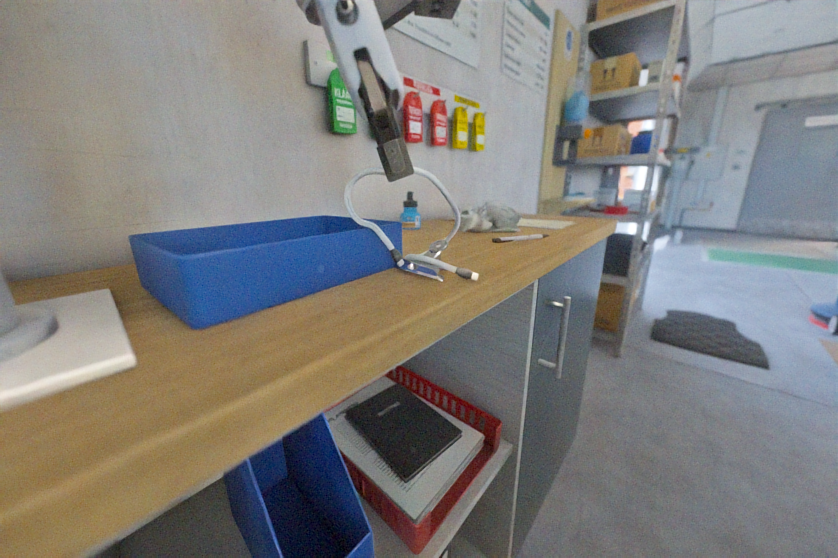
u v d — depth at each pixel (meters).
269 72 0.541
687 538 0.877
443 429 0.606
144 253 0.285
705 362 1.721
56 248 0.392
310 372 0.189
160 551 0.443
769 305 2.489
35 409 0.155
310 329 0.237
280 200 0.593
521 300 0.541
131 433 0.139
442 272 0.384
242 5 0.495
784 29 3.188
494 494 0.680
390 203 0.809
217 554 0.438
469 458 0.575
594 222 0.832
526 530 0.781
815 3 2.719
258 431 0.170
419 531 0.418
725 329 2.048
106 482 0.125
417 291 0.317
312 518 0.480
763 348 1.857
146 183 0.445
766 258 3.910
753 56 3.893
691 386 1.522
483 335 0.613
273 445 0.521
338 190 0.685
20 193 0.363
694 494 0.999
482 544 0.741
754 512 0.943
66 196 0.390
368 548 0.365
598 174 2.396
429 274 0.350
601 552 0.846
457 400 0.661
